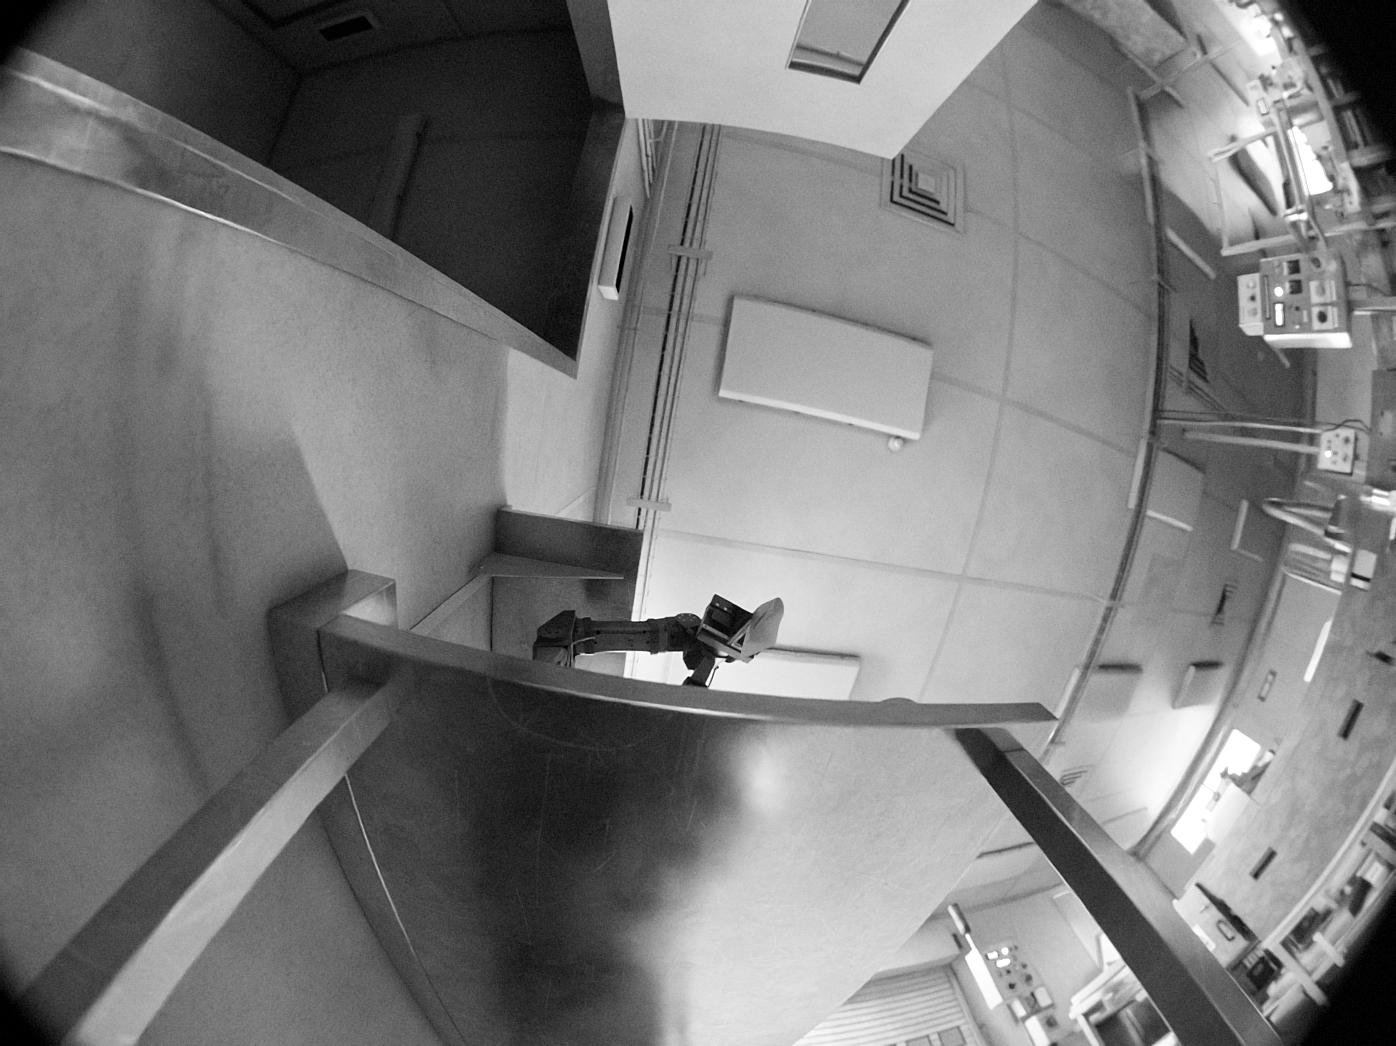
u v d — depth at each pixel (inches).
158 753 6.80
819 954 16.36
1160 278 68.77
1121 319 83.43
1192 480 89.94
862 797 13.50
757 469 94.85
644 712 12.58
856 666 101.77
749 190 81.19
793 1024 19.31
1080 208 76.62
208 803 5.79
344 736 10.06
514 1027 20.00
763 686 102.55
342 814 14.26
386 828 14.28
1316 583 38.61
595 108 46.26
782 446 93.73
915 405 88.03
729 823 13.68
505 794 13.47
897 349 85.42
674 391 80.95
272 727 12.21
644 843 13.93
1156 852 127.62
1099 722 113.74
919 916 15.85
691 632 30.92
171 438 7.48
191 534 8.64
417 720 12.84
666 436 82.83
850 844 14.11
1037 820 10.32
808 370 86.86
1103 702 107.63
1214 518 96.16
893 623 102.82
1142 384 87.34
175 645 8.01
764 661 101.06
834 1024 92.32
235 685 10.48
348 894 15.49
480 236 69.51
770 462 94.50
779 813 13.59
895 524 97.33
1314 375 70.92
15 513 3.00
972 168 76.92
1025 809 11.05
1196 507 91.96
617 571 37.61
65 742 3.78
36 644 3.44
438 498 25.68
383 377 17.64
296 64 50.57
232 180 6.56
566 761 13.05
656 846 13.97
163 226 5.19
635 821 13.65
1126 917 5.43
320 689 12.73
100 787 4.49
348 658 12.39
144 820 5.64
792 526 97.53
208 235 6.71
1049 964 96.19
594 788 13.30
